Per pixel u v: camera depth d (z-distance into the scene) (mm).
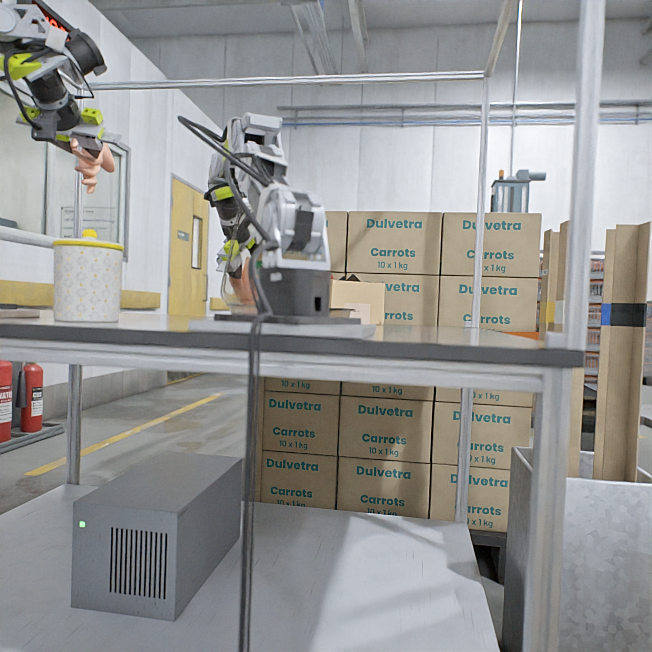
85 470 2652
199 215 6164
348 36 8857
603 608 1115
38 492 2325
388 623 1049
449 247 1712
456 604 1128
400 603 1123
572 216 607
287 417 1805
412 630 1029
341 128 8911
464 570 1280
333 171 8949
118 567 1040
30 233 3491
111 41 4271
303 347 653
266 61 9077
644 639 1104
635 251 1174
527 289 1679
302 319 671
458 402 1720
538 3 7920
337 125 8920
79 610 1052
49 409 3719
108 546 1043
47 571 1198
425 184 8726
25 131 5182
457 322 1713
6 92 3258
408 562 1310
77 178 1774
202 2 7946
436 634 1019
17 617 1021
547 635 627
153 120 5004
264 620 1043
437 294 1721
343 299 1346
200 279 6277
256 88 9114
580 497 1116
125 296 4573
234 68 9164
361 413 1767
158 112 5093
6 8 867
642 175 8228
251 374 617
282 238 752
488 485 1710
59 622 1010
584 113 596
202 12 8523
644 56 8035
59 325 709
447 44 8620
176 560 1022
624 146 8256
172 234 5495
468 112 8596
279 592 1148
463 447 1574
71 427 1779
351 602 1120
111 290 861
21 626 993
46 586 1135
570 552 1122
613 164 8287
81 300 833
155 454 2981
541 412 622
